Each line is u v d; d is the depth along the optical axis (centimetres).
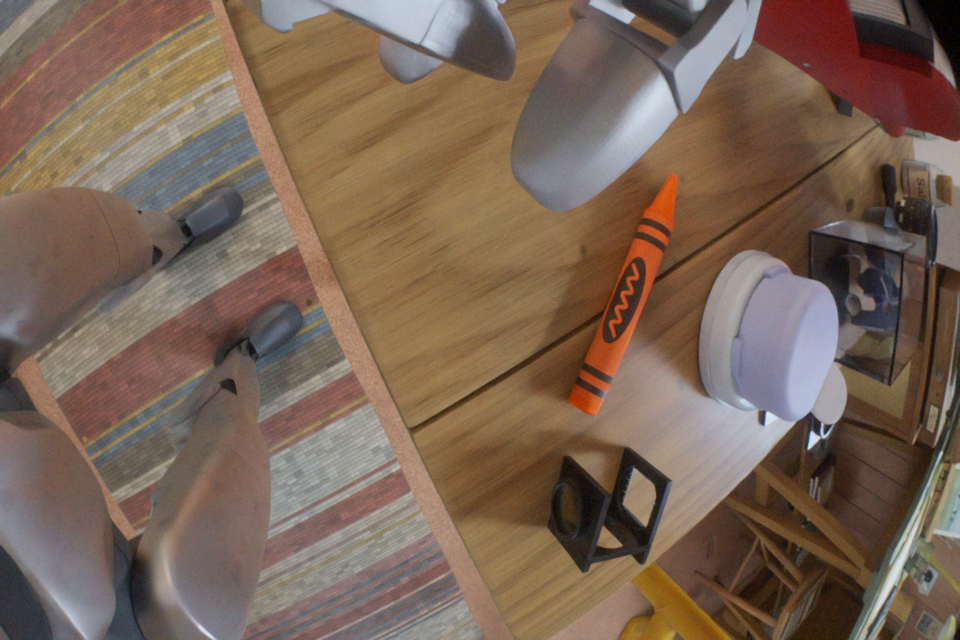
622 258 18.4
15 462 14.6
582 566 18.0
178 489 29.5
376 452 101.1
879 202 26.2
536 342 18.2
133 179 70.8
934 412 66.9
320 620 108.9
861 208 25.0
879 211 23.4
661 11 6.7
